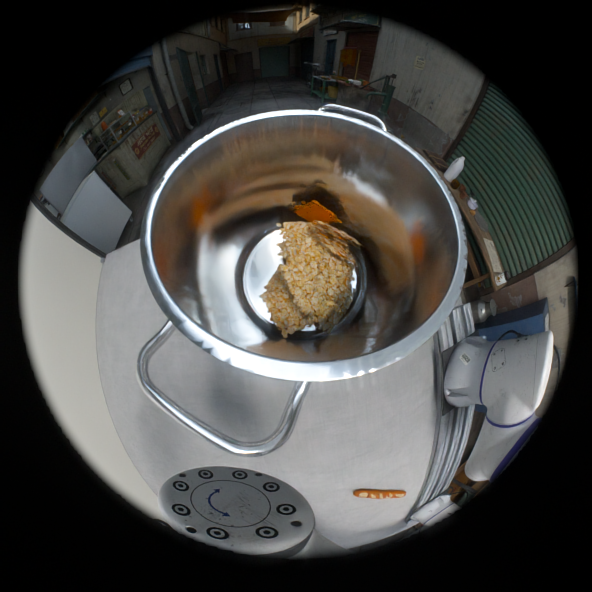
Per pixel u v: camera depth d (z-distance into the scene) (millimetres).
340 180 270
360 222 321
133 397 274
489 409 120
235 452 58
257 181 263
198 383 315
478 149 651
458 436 208
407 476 206
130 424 233
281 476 238
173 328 112
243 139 176
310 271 293
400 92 1065
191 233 181
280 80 3919
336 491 212
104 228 932
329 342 189
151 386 68
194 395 305
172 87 898
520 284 589
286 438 73
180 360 329
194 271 170
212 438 60
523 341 105
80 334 234
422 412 290
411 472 211
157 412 273
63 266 177
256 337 156
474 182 909
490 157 555
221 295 230
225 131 149
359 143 186
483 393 153
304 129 187
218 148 162
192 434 266
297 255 318
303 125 180
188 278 145
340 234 316
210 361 334
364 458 256
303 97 2551
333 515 154
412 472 210
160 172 1602
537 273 371
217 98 3007
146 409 269
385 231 262
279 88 3077
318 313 311
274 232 419
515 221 565
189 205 169
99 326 328
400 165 167
